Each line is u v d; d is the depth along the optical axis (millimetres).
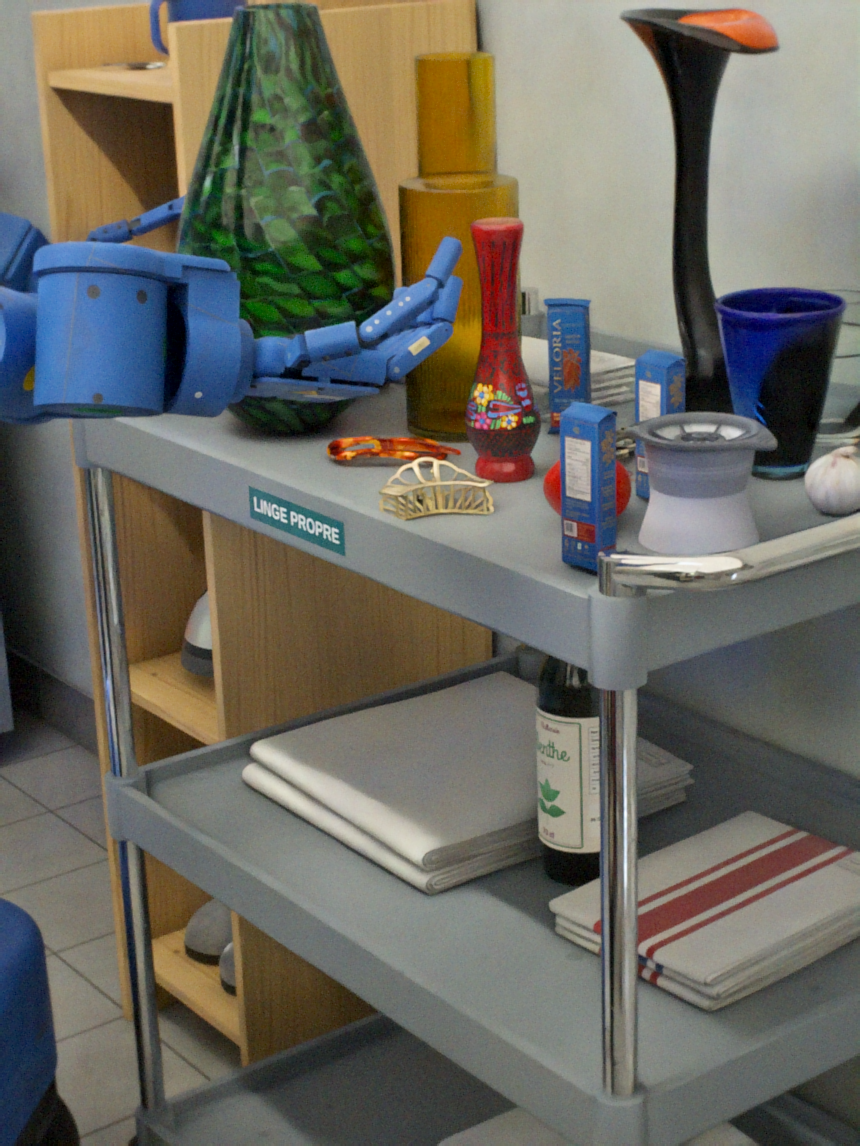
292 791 1933
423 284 1269
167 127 2339
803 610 1413
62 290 1232
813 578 1411
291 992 2376
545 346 1942
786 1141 2045
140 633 2478
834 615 1991
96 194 2307
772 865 1737
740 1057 1488
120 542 2432
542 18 2137
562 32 2117
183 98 2022
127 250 1230
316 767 1929
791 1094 2082
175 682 2420
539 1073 1491
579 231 2164
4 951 2002
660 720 2102
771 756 1982
